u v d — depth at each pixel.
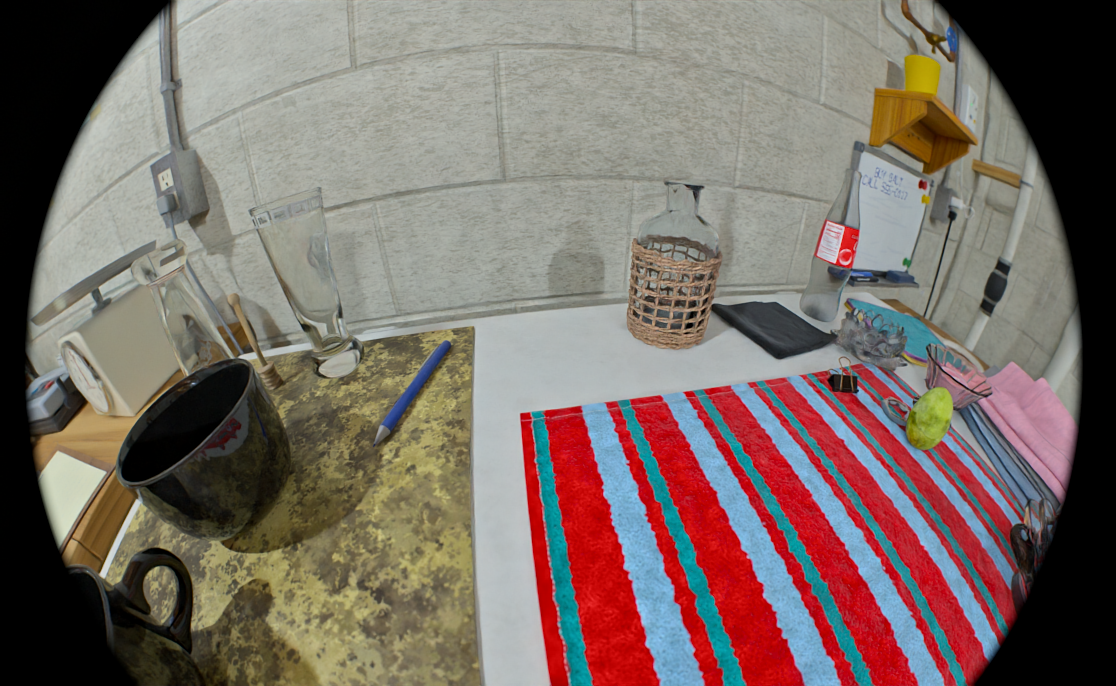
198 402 0.174
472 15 0.299
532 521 0.184
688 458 0.216
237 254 0.406
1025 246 0.438
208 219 0.356
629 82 0.385
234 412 0.135
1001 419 0.160
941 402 0.164
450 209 0.459
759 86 0.394
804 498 0.178
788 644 0.109
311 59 0.279
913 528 0.138
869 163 0.474
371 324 0.539
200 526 0.116
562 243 0.522
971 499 0.136
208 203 0.342
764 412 0.247
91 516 0.119
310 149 0.356
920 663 0.071
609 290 0.585
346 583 0.145
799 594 0.129
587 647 0.125
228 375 0.183
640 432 0.238
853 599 0.117
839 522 0.159
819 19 0.305
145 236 0.319
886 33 0.292
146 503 0.093
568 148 0.436
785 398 0.259
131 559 0.068
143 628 0.050
